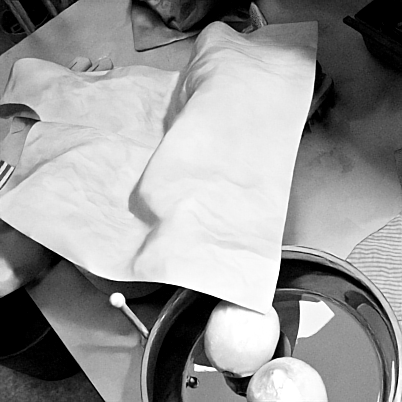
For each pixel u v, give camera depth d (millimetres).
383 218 610
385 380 527
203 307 577
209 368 570
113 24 825
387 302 510
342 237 610
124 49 798
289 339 567
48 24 853
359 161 646
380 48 679
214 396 557
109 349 607
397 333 496
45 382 1587
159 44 785
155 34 790
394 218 602
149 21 798
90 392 1549
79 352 612
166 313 548
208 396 558
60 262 666
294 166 660
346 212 622
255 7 700
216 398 555
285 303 584
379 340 537
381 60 702
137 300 625
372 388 531
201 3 730
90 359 606
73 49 818
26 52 836
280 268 569
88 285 645
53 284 655
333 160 653
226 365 520
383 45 647
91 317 627
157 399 525
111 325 618
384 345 526
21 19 898
